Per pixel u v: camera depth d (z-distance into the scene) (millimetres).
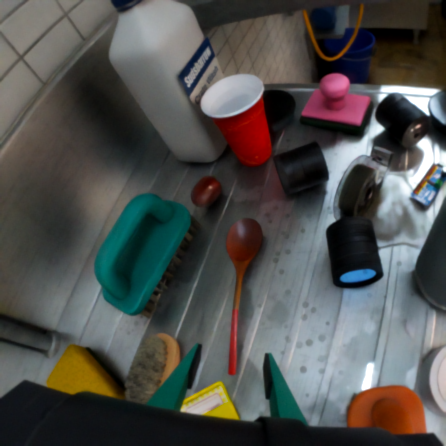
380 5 1523
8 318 353
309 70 1537
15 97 316
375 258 272
